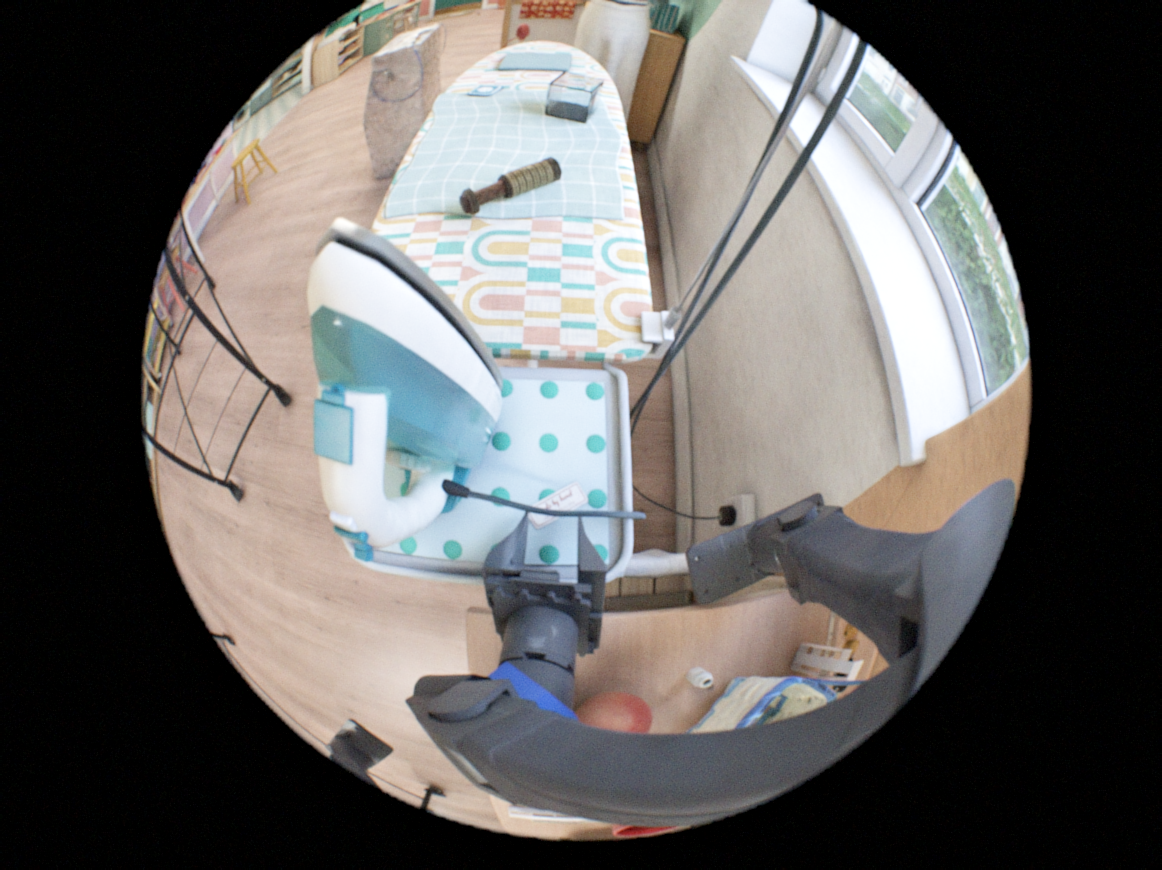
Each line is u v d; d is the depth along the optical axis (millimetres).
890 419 445
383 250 145
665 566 474
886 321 417
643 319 460
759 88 652
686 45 1170
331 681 858
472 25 2809
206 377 1147
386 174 1630
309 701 753
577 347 447
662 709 333
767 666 360
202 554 838
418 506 289
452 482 354
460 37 2571
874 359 489
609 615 379
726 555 397
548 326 450
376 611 1033
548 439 421
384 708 873
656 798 53
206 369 1159
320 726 684
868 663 318
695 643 368
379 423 178
